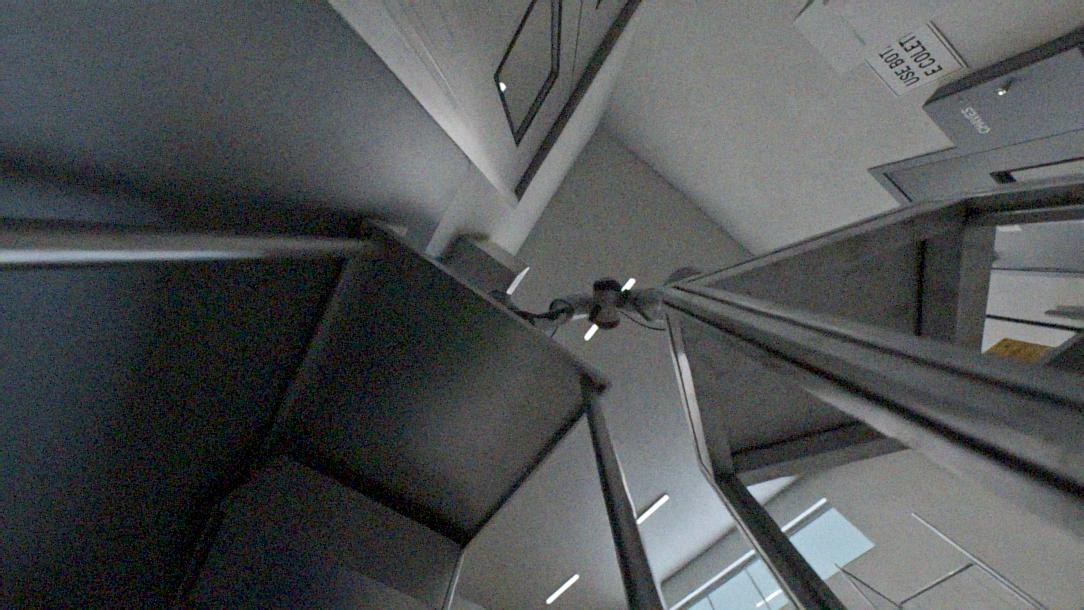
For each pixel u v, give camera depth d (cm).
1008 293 171.9
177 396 41.9
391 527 71.7
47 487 33.6
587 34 116.8
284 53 28.8
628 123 276.0
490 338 62.0
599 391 63.5
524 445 70.7
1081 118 96.2
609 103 267.4
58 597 44.8
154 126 23.9
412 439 71.2
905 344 13.4
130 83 21.6
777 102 161.1
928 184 147.0
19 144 19.1
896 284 36.5
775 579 31.6
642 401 419.1
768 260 33.7
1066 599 243.2
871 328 15.4
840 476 413.0
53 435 30.9
